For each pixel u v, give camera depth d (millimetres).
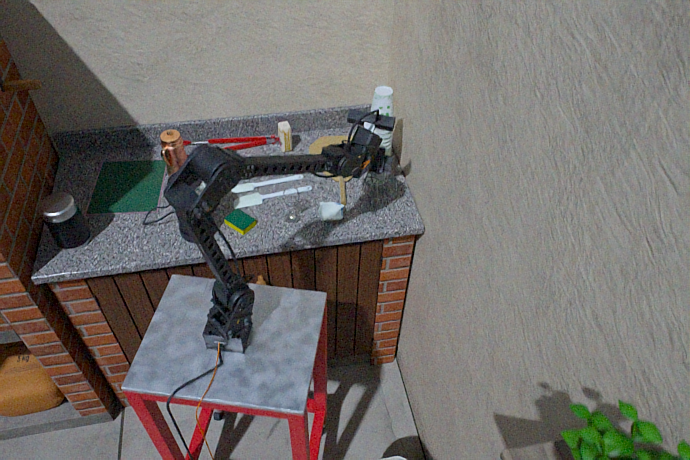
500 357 1249
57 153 1906
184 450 2079
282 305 1481
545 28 900
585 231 859
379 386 2260
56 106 1778
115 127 1862
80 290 1643
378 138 1378
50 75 1700
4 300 1542
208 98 1852
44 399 2032
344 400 2218
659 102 673
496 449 1348
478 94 1186
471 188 1287
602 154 793
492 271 1228
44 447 2084
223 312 1306
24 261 1539
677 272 678
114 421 2153
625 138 741
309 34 1751
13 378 2018
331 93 1924
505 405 1258
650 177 704
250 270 1721
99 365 1947
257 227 1665
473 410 1476
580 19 806
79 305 1692
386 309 2027
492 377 1312
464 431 1575
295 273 1774
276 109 1931
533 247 1029
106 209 1706
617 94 746
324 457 2066
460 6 1226
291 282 1805
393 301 1996
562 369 983
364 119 1425
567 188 893
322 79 1877
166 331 1423
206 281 1534
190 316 1455
